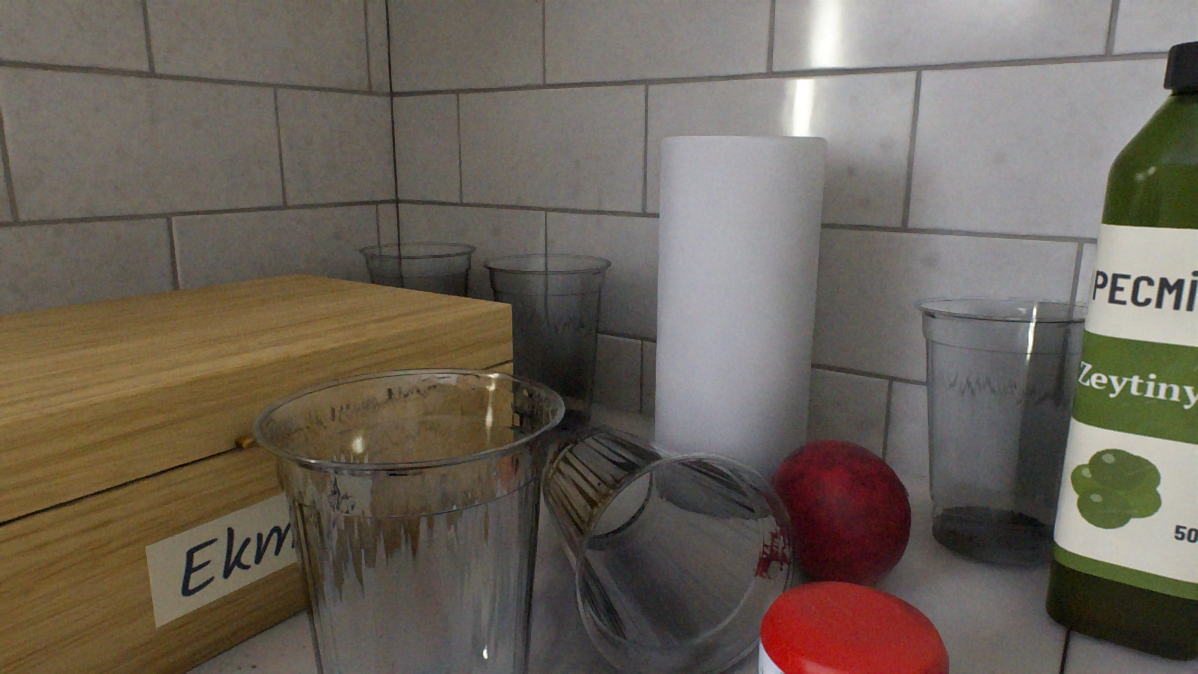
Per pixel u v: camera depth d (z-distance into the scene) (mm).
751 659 345
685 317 462
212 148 633
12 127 521
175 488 319
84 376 321
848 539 366
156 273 609
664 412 490
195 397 321
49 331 400
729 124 581
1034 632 366
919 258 523
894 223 528
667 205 464
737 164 429
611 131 639
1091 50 450
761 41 556
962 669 339
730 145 428
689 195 446
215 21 621
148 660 319
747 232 436
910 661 250
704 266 448
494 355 471
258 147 665
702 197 441
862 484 373
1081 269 473
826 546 369
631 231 646
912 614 272
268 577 361
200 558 331
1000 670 339
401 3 743
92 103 558
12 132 521
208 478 330
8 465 269
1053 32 459
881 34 511
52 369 331
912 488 522
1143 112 442
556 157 674
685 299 460
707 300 451
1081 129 460
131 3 570
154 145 596
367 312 451
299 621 371
